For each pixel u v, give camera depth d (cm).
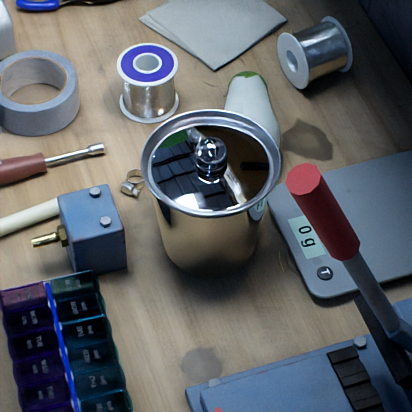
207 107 141.8
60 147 137.4
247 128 121.1
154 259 126.8
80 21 151.8
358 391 111.8
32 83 144.1
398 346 105.3
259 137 120.4
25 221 128.2
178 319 121.7
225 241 118.2
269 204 129.7
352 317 122.1
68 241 122.4
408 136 139.0
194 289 124.2
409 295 123.9
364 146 137.8
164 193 115.0
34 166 133.0
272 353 119.1
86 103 142.1
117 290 124.1
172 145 118.9
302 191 81.4
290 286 124.6
